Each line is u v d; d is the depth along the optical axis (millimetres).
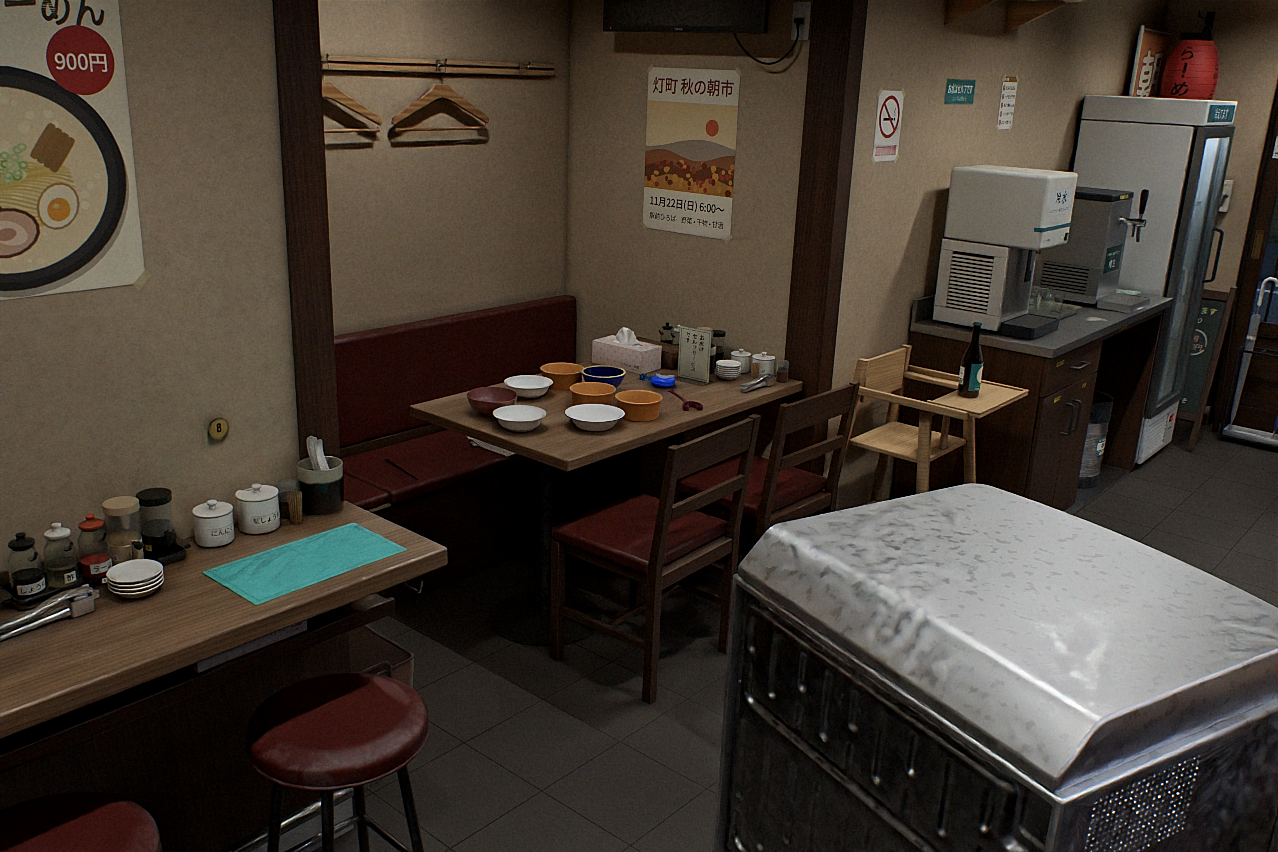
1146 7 5552
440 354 4067
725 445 3130
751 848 2100
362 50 3618
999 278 4098
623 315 4430
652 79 4084
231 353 2132
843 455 3720
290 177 2128
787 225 3833
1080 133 5149
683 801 2774
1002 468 4190
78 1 1778
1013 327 4118
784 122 3754
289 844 2491
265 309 2166
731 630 2052
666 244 4207
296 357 2232
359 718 2049
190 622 1817
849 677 1778
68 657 1698
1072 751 1430
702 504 3130
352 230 3749
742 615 2056
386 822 2655
